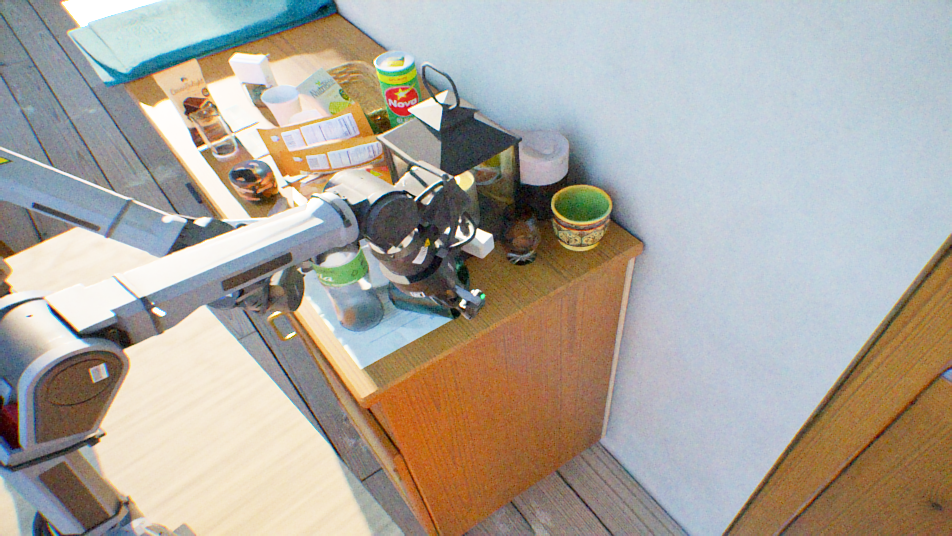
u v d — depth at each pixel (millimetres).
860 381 885
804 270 817
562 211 1073
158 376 913
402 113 1206
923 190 635
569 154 1111
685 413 1293
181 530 766
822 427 1007
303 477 802
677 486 1532
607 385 1476
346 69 1393
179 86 1191
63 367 441
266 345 2101
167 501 794
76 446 487
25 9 3706
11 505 806
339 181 622
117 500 587
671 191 941
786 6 645
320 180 1146
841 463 1019
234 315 2189
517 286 1016
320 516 770
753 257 878
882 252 711
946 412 826
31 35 3515
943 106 579
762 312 927
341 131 1164
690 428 1311
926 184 629
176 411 875
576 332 1186
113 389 484
